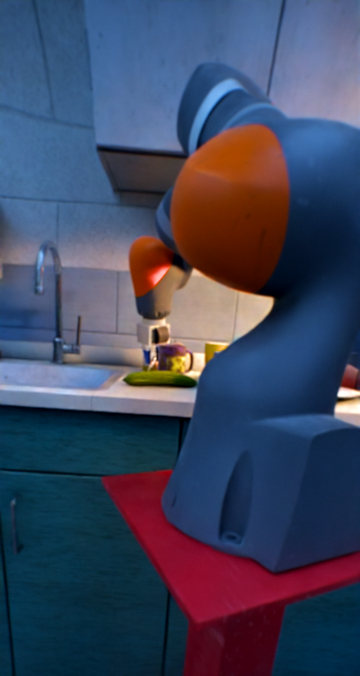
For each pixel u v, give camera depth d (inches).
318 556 16.20
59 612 37.80
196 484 17.84
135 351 52.79
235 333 52.99
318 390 16.27
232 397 16.63
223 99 22.86
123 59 34.41
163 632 38.58
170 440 33.09
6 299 51.42
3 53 44.93
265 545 15.89
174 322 52.51
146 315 42.33
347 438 14.90
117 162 39.11
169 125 35.41
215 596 14.02
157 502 21.03
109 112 35.16
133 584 36.96
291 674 40.40
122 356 52.96
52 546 35.73
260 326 18.24
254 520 16.34
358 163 14.12
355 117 35.65
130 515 19.41
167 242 34.94
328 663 40.05
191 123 24.55
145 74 34.59
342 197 14.02
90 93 45.33
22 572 36.49
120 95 34.88
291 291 16.70
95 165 47.08
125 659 39.53
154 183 44.47
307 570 15.94
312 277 15.65
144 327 43.40
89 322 52.40
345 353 16.62
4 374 47.33
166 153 36.43
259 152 13.84
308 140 13.87
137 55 34.36
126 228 49.19
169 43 34.24
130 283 51.08
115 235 49.41
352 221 14.41
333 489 15.39
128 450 33.30
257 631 21.26
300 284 16.11
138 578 36.78
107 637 38.70
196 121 24.03
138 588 37.09
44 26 44.45
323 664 40.08
